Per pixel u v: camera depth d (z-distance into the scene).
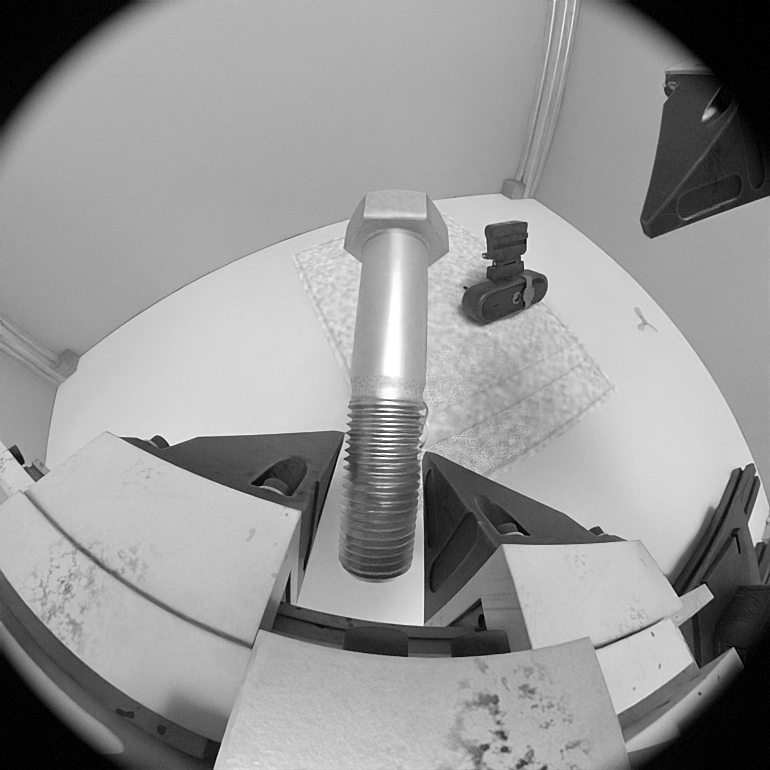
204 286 0.361
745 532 0.095
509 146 0.366
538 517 0.052
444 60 0.203
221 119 0.195
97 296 0.279
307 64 0.174
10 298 0.155
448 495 0.066
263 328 0.306
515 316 0.290
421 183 0.400
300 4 0.094
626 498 0.189
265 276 0.354
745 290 0.138
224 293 0.346
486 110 0.291
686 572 0.127
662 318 0.294
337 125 0.266
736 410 0.195
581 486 0.202
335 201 0.376
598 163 0.278
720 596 0.073
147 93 0.115
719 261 0.166
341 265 0.345
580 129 0.262
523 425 0.230
